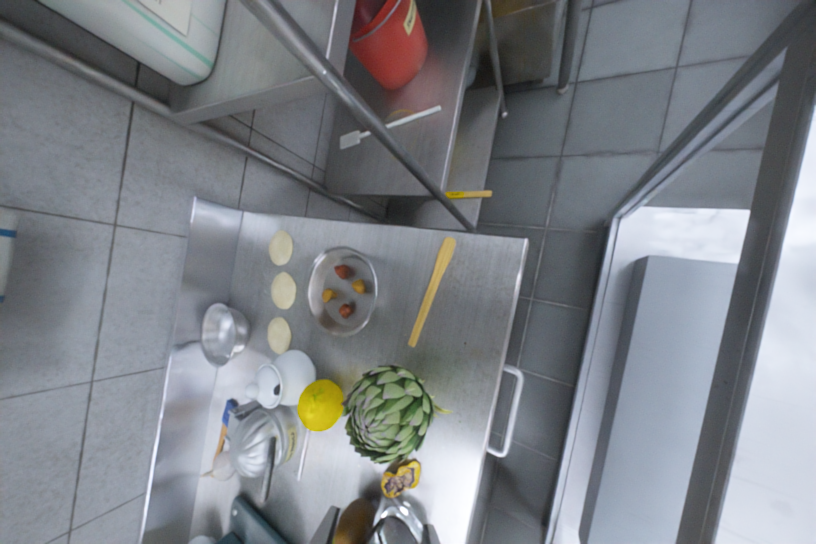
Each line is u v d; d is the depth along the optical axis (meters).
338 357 0.458
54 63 0.376
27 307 0.394
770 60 0.273
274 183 0.703
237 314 0.547
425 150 0.669
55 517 0.459
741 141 0.790
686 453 0.632
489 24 0.745
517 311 1.056
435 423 0.368
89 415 0.473
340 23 0.292
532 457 1.002
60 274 0.415
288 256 0.530
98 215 0.439
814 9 0.232
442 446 0.361
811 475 0.204
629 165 0.913
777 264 0.219
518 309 1.055
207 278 0.579
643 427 0.671
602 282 0.819
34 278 0.394
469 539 1.094
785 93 0.248
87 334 0.453
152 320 0.528
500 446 1.058
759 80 0.295
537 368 1.011
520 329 1.047
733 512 0.222
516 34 0.851
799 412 0.209
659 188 0.580
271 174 0.691
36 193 0.383
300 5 0.311
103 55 0.413
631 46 0.930
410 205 1.136
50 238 0.401
